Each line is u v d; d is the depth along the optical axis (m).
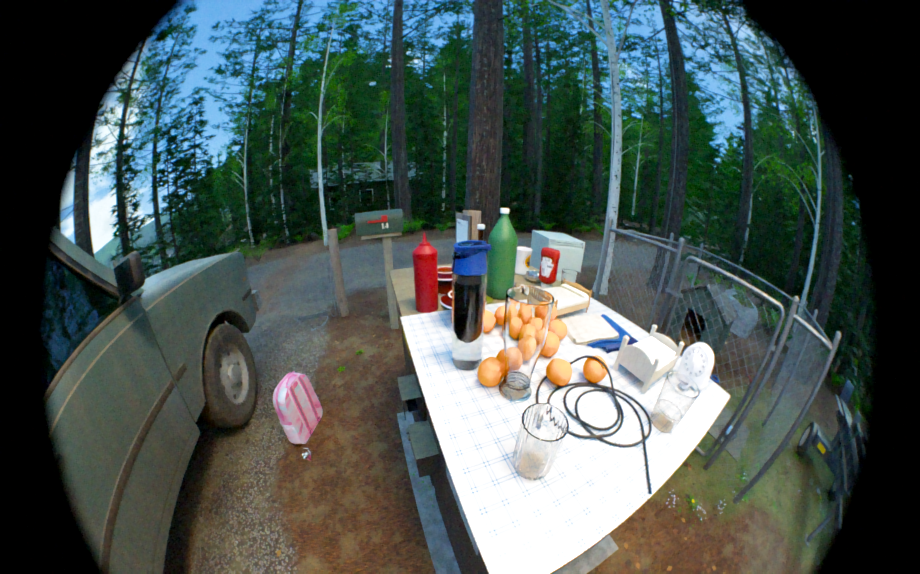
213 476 1.072
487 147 2.186
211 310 1.181
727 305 2.194
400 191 8.827
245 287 1.727
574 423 0.427
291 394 1.349
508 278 0.875
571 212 10.686
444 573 0.911
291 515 1.045
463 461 0.368
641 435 0.386
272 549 0.841
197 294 1.023
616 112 2.638
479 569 0.468
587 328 0.695
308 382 1.559
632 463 0.339
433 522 1.142
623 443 0.377
